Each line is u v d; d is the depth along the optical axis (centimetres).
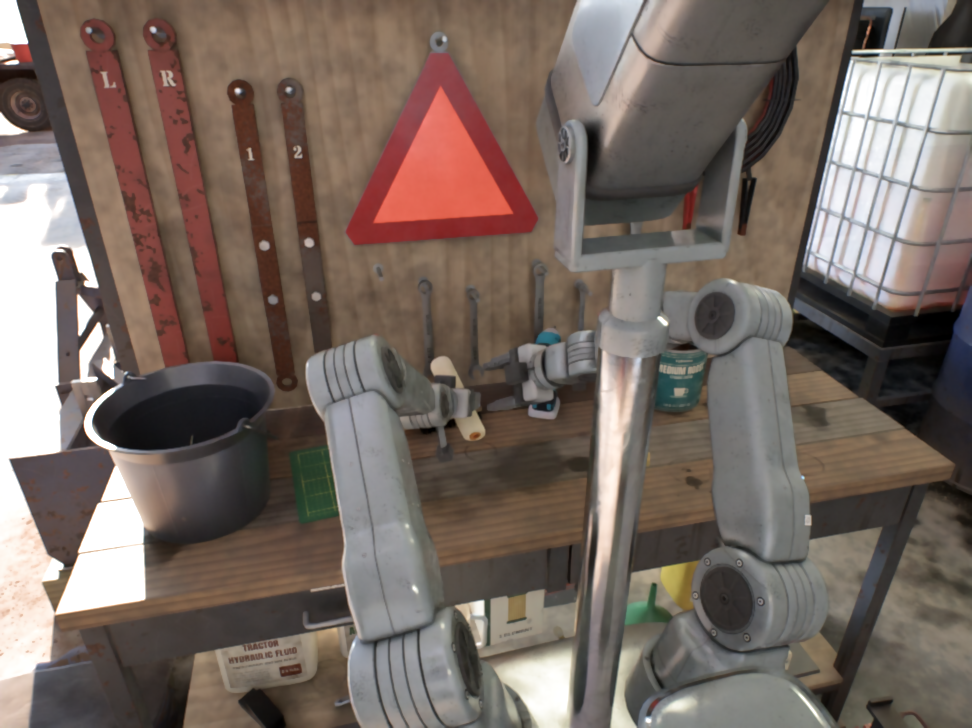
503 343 167.7
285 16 125.0
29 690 173.1
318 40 128.0
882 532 157.6
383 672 63.2
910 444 148.8
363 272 151.0
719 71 39.7
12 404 336.5
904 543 155.8
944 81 255.6
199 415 136.7
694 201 154.7
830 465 142.1
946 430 277.6
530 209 150.8
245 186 133.8
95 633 114.5
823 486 136.0
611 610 66.9
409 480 73.3
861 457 144.6
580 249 48.5
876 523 150.0
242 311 148.7
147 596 111.0
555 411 157.3
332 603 123.7
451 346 164.7
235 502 121.5
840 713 184.9
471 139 140.7
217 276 140.0
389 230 145.6
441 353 165.0
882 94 282.8
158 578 114.5
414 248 151.2
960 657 205.7
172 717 174.4
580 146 45.3
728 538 75.7
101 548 120.9
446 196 145.0
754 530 72.9
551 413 156.1
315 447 147.6
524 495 133.6
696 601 77.0
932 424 286.0
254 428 114.5
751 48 38.4
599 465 59.6
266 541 122.3
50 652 207.8
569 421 157.2
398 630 65.0
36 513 208.9
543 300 160.8
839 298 338.5
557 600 197.0
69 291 260.2
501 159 144.1
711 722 46.7
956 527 256.7
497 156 143.6
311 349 156.6
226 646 122.6
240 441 117.1
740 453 76.1
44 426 318.9
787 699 48.2
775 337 79.9
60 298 259.1
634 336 52.4
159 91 122.8
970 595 227.2
